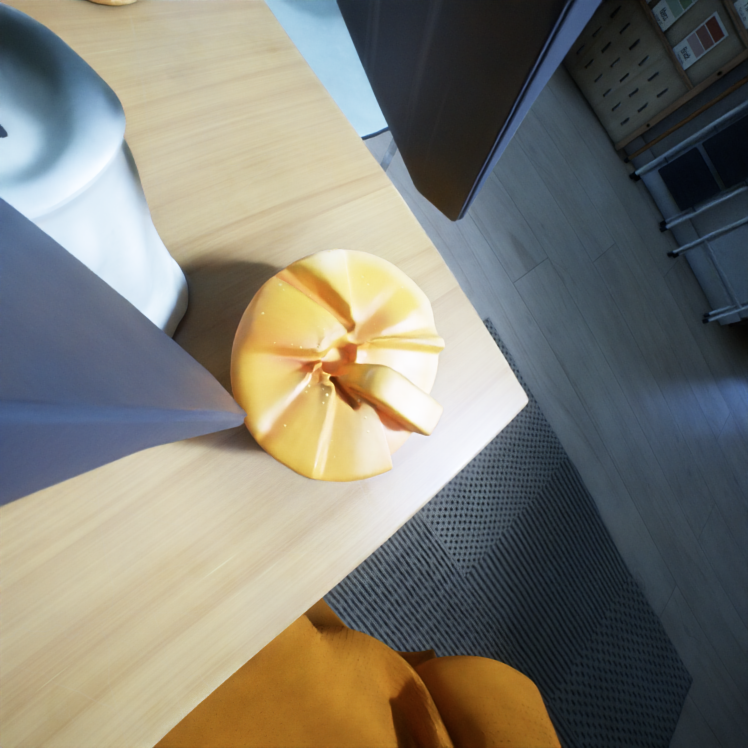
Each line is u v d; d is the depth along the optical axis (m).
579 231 1.505
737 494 1.674
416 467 0.204
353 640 0.487
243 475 0.171
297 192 0.206
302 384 0.141
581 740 1.072
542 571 1.123
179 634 0.147
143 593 0.145
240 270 0.187
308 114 0.219
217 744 0.359
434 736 0.409
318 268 0.147
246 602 0.160
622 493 1.334
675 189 1.660
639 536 1.337
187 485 0.161
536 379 1.252
